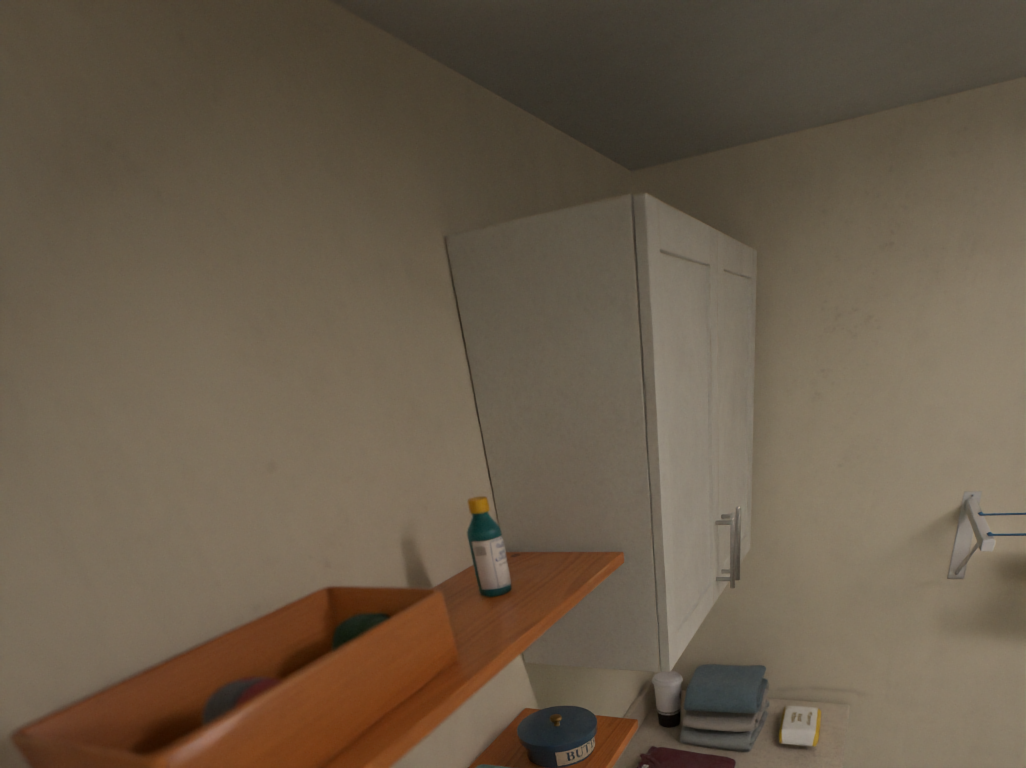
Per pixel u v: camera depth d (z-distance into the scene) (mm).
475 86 943
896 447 1591
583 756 1103
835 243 1426
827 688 2010
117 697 535
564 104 1060
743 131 1308
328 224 733
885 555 1736
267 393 686
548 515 1088
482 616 837
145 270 562
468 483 1041
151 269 566
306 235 708
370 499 843
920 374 1495
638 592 1102
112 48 520
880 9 872
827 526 1752
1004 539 1610
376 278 808
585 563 1003
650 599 1101
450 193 919
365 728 587
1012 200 1286
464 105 925
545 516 1091
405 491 904
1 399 482
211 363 626
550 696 1417
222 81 604
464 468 1026
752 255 1402
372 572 862
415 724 594
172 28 560
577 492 1046
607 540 1072
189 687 592
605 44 875
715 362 1212
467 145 941
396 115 808
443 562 1004
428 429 934
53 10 483
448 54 849
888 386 1530
